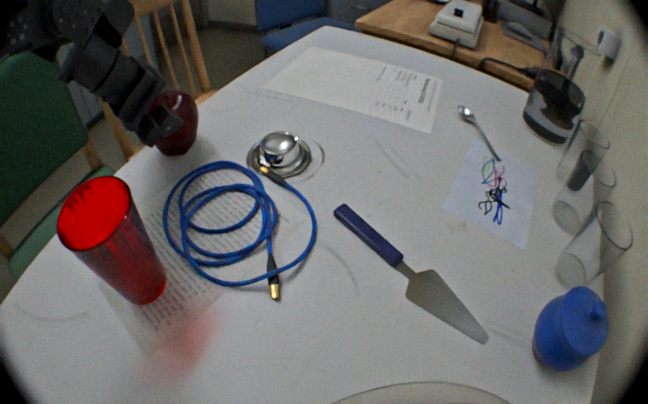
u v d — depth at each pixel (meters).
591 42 0.613
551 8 1.177
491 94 0.613
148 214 0.372
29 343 0.229
